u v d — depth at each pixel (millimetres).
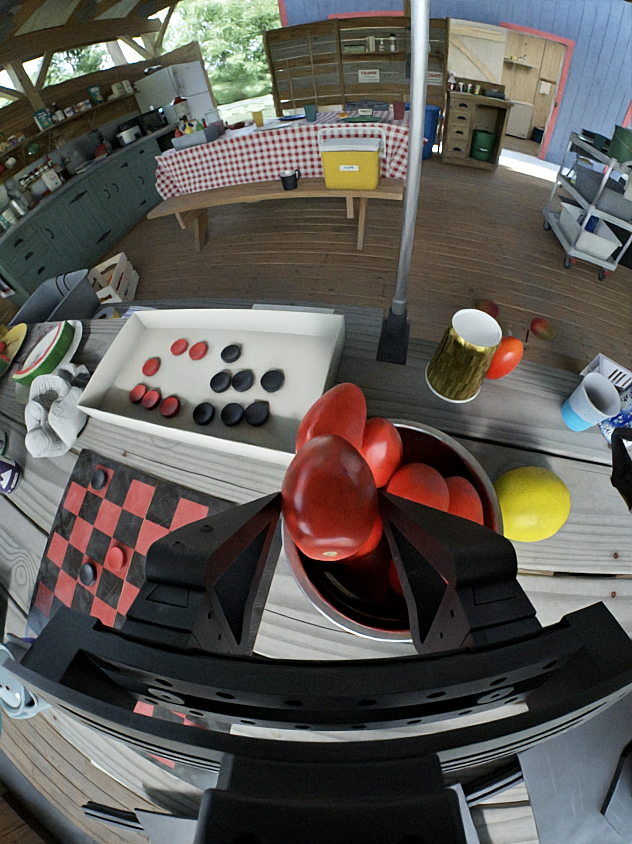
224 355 393
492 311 1251
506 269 1516
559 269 1502
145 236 2368
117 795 472
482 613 54
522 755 130
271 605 257
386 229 1803
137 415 376
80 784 465
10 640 179
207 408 356
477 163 2395
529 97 3001
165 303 992
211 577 67
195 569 64
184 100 1230
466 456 234
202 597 62
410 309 1408
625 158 699
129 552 290
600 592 207
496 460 295
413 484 187
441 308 1393
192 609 58
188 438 324
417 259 1605
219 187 1593
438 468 262
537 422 307
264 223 2037
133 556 287
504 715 172
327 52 1814
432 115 2072
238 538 87
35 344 538
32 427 363
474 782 136
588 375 262
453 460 245
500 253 1599
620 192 1015
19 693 144
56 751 539
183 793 151
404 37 1480
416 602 88
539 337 1223
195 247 2015
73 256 1942
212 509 305
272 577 267
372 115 1269
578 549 235
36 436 327
